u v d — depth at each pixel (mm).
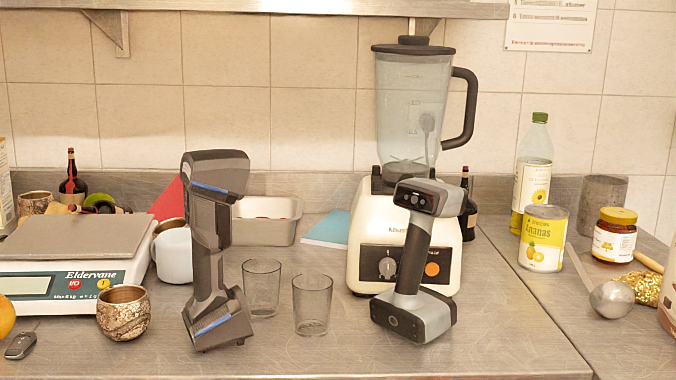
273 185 1467
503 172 1521
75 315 975
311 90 1433
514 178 1501
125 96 1410
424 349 911
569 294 1103
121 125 1428
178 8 1078
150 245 1129
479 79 1450
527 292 1106
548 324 994
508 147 1503
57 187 1435
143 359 862
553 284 1142
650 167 1542
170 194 1371
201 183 796
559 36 1431
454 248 1035
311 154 1477
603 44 1444
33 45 1364
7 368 828
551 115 1487
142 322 892
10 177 1421
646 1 1422
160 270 1088
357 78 1432
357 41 1407
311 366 859
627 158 1531
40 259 1029
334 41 1404
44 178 1427
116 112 1419
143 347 892
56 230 1117
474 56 1434
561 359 894
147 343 903
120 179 1439
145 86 1406
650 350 923
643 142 1521
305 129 1458
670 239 1604
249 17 1377
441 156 1499
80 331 929
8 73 1378
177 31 1376
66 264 1014
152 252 1132
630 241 1208
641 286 1067
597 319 1014
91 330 933
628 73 1468
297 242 1308
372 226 1039
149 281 1104
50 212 1309
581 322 1003
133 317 879
